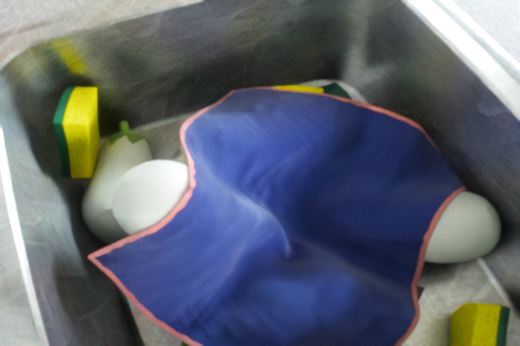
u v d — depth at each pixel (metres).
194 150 0.392
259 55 0.520
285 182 0.452
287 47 0.522
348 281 0.376
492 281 0.446
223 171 0.409
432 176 0.436
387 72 0.498
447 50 0.393
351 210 0.425
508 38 0.392
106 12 0.424
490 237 0.383
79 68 0.453
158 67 0.487
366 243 0.424
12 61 0.405
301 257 0.415
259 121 0.439
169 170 0.334
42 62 0.429
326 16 0.496
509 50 0.384
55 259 0.349
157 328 0.436
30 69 0.426
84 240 0.437
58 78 0.453
